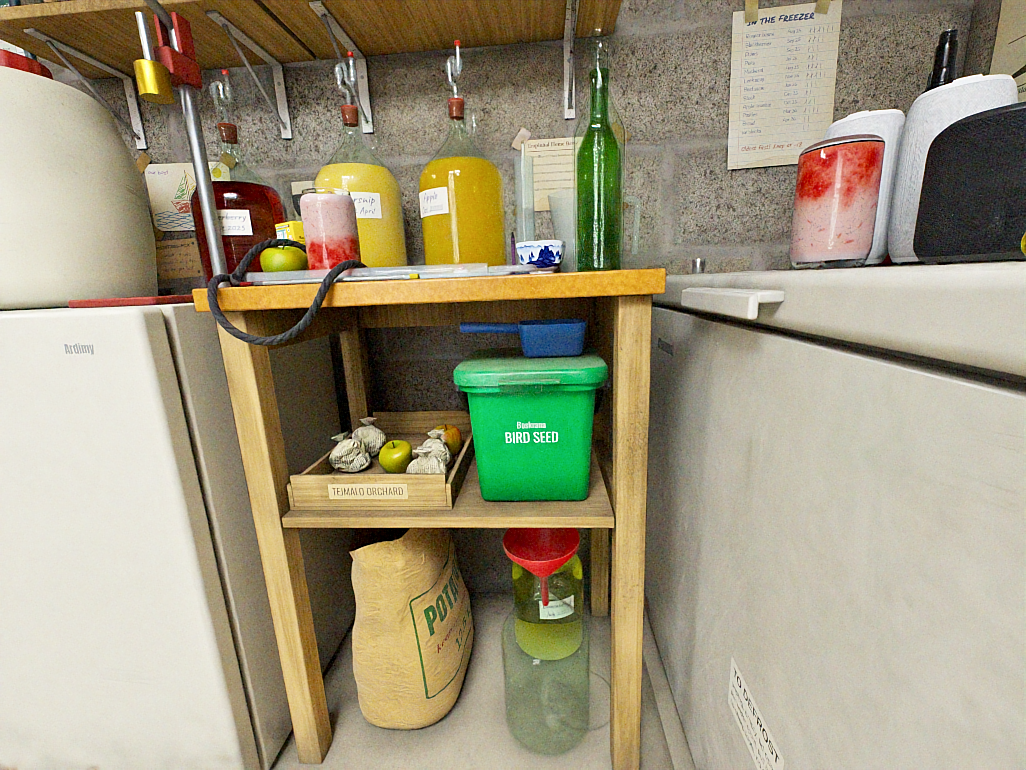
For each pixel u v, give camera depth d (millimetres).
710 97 928
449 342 1085
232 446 710
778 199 963
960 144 361
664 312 863
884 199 508
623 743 748
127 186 757
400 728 840
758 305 428
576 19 840
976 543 243
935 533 269
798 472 414
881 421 310
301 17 806
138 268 781
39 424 595
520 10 813
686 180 967
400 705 829
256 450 672
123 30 822
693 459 713
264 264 657
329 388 1033
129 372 569
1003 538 229
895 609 302
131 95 1000
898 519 297
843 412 349
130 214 760
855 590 341
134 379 570
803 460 406
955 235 370
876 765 323
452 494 703
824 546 378
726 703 602
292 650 752
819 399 380
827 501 372
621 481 642
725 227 983
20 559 648
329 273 580
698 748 725
